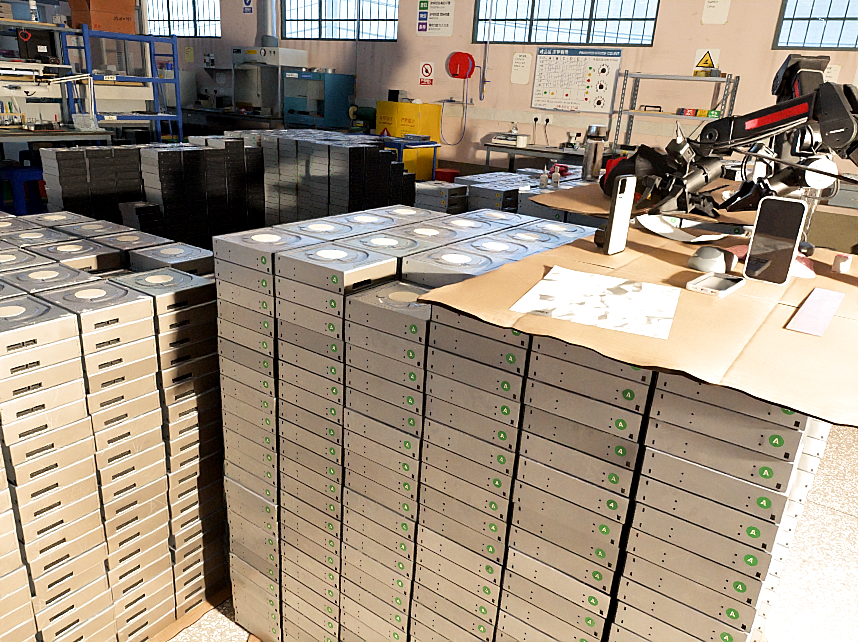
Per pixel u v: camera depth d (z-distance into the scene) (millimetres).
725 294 1058
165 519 1471
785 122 1221
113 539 1367
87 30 5512
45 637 1288
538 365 911
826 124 1146
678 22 5818
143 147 3736
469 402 996
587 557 944
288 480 1320
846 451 2600
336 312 1115
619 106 6294
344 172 4136
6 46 12806
